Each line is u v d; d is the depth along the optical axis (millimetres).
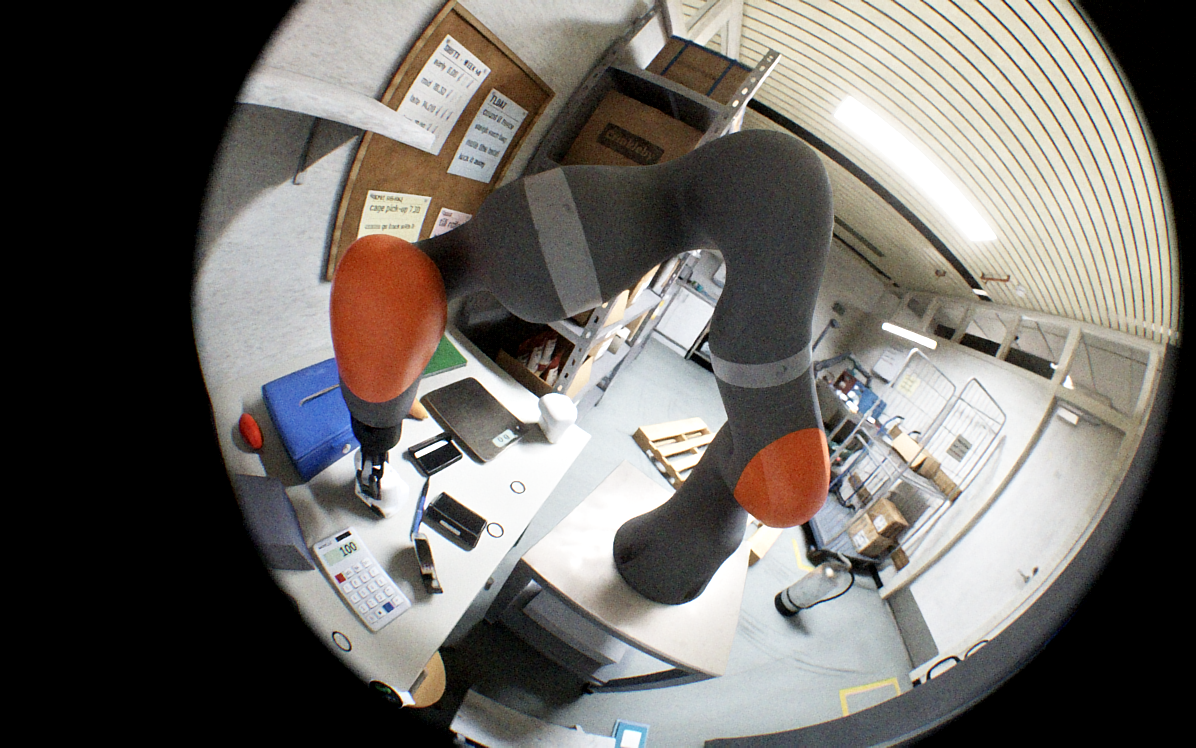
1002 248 1393
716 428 2902
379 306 152
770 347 320
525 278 204
